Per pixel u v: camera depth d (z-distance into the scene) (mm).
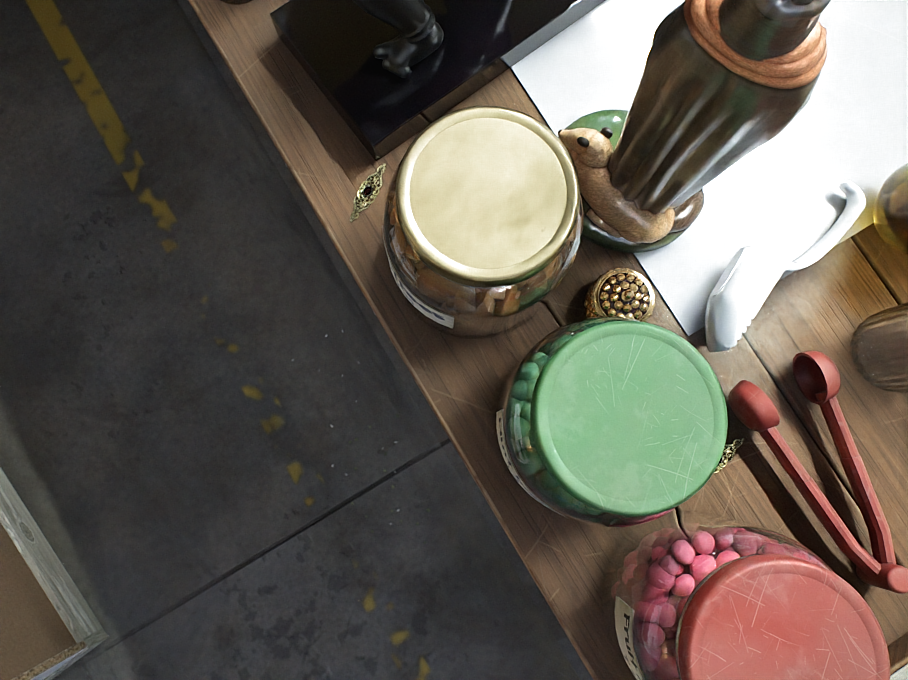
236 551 1387
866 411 538
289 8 552
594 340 394
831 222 558
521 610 1373
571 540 522
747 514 525
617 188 513
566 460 384
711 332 516
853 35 583
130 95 1533
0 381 1436
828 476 530
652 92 403
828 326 548
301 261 1478
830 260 556
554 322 547
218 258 1478
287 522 1396
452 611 1372
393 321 546
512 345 544
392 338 545
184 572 1381
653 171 465
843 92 575
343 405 1432
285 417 1428
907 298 551
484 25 549
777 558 377
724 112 367
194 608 1370
